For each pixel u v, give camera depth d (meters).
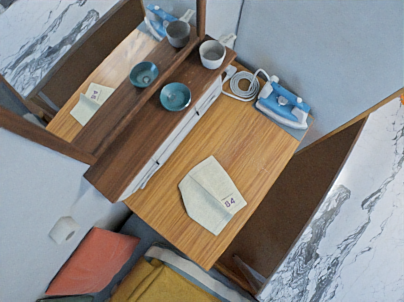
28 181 0.442
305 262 0.901
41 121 0.366
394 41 0.501
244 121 1.013
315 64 0.787
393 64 0.555
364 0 0.477
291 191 1.782
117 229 1.448
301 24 0.687
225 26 0.814
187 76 0.688
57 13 0.265
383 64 0.582
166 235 0.923
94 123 0.512
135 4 0.375
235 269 1.672
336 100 0.855
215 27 0.750
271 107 0.954
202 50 0.675
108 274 1.114
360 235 0.915
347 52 0.648
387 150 0.990
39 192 0.500
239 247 1.706
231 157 0.982
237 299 1.122
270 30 0.802
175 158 0.986
